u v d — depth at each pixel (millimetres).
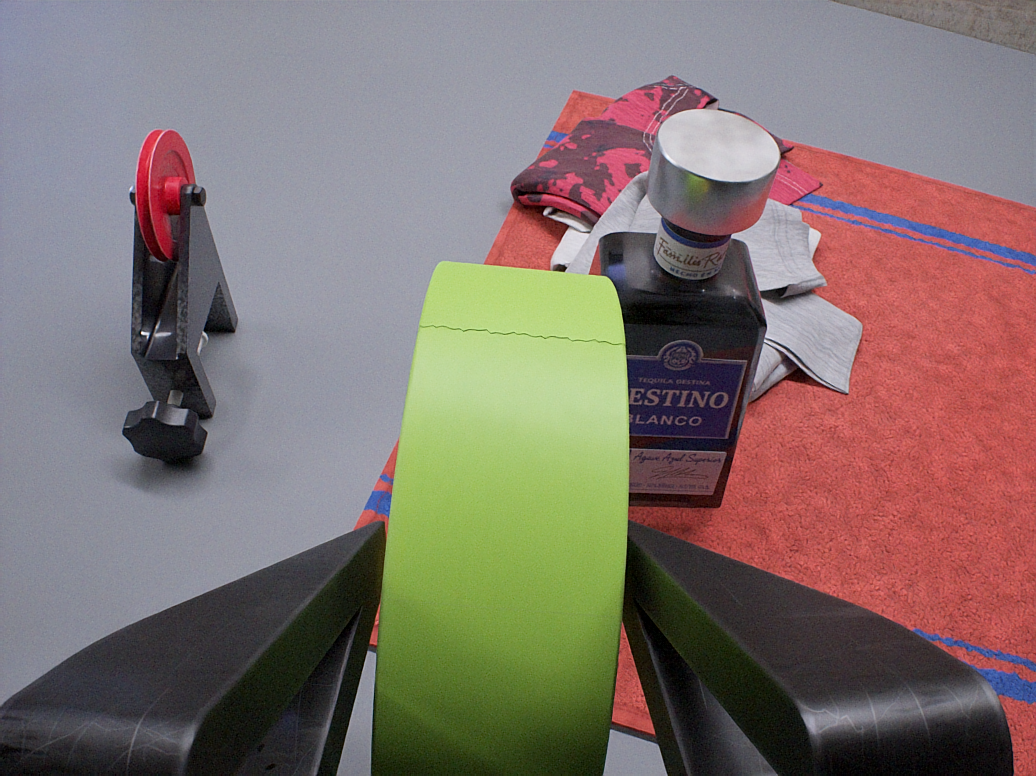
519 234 487
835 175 549
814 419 415
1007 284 492
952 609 352
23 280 445
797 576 359
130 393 402
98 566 343
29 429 384
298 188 508
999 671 335
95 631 325
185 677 77
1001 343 459
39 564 341
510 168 534
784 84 627
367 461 387
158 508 363
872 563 365
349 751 305
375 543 134
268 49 611
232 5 653
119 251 464
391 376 419
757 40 669
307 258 469
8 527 351
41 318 428
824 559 365
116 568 343
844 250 500
